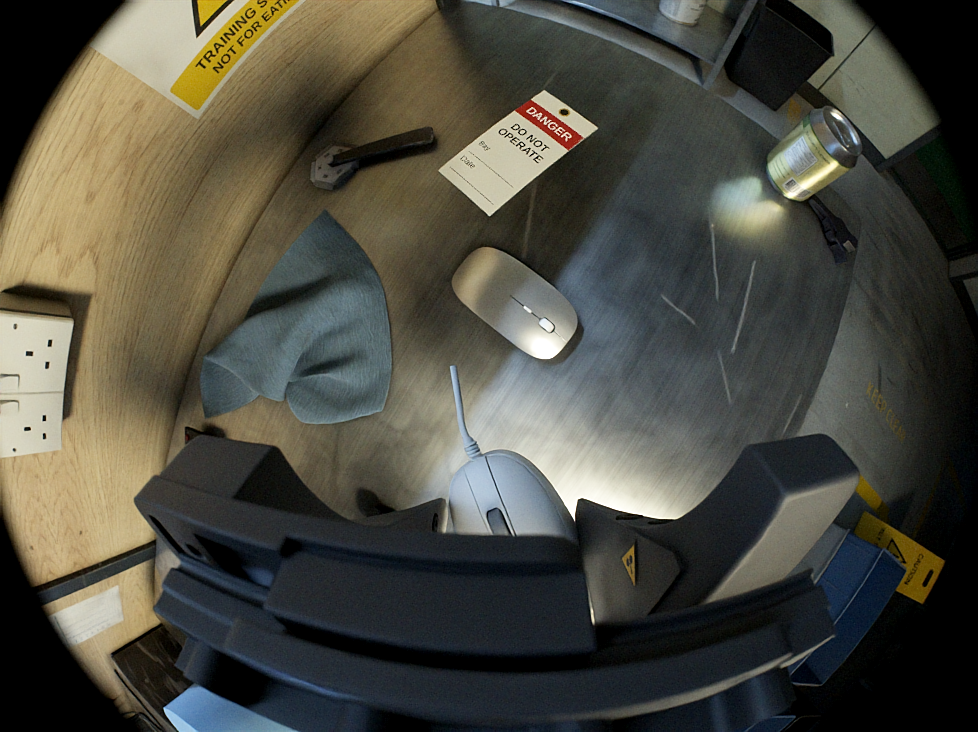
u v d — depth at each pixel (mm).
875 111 657
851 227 253
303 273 325
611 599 85
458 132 313
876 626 808
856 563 631
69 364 172
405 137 307
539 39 305
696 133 282
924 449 856
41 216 92
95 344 201
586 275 295
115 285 203
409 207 316
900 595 788
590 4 951
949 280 810
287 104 276
